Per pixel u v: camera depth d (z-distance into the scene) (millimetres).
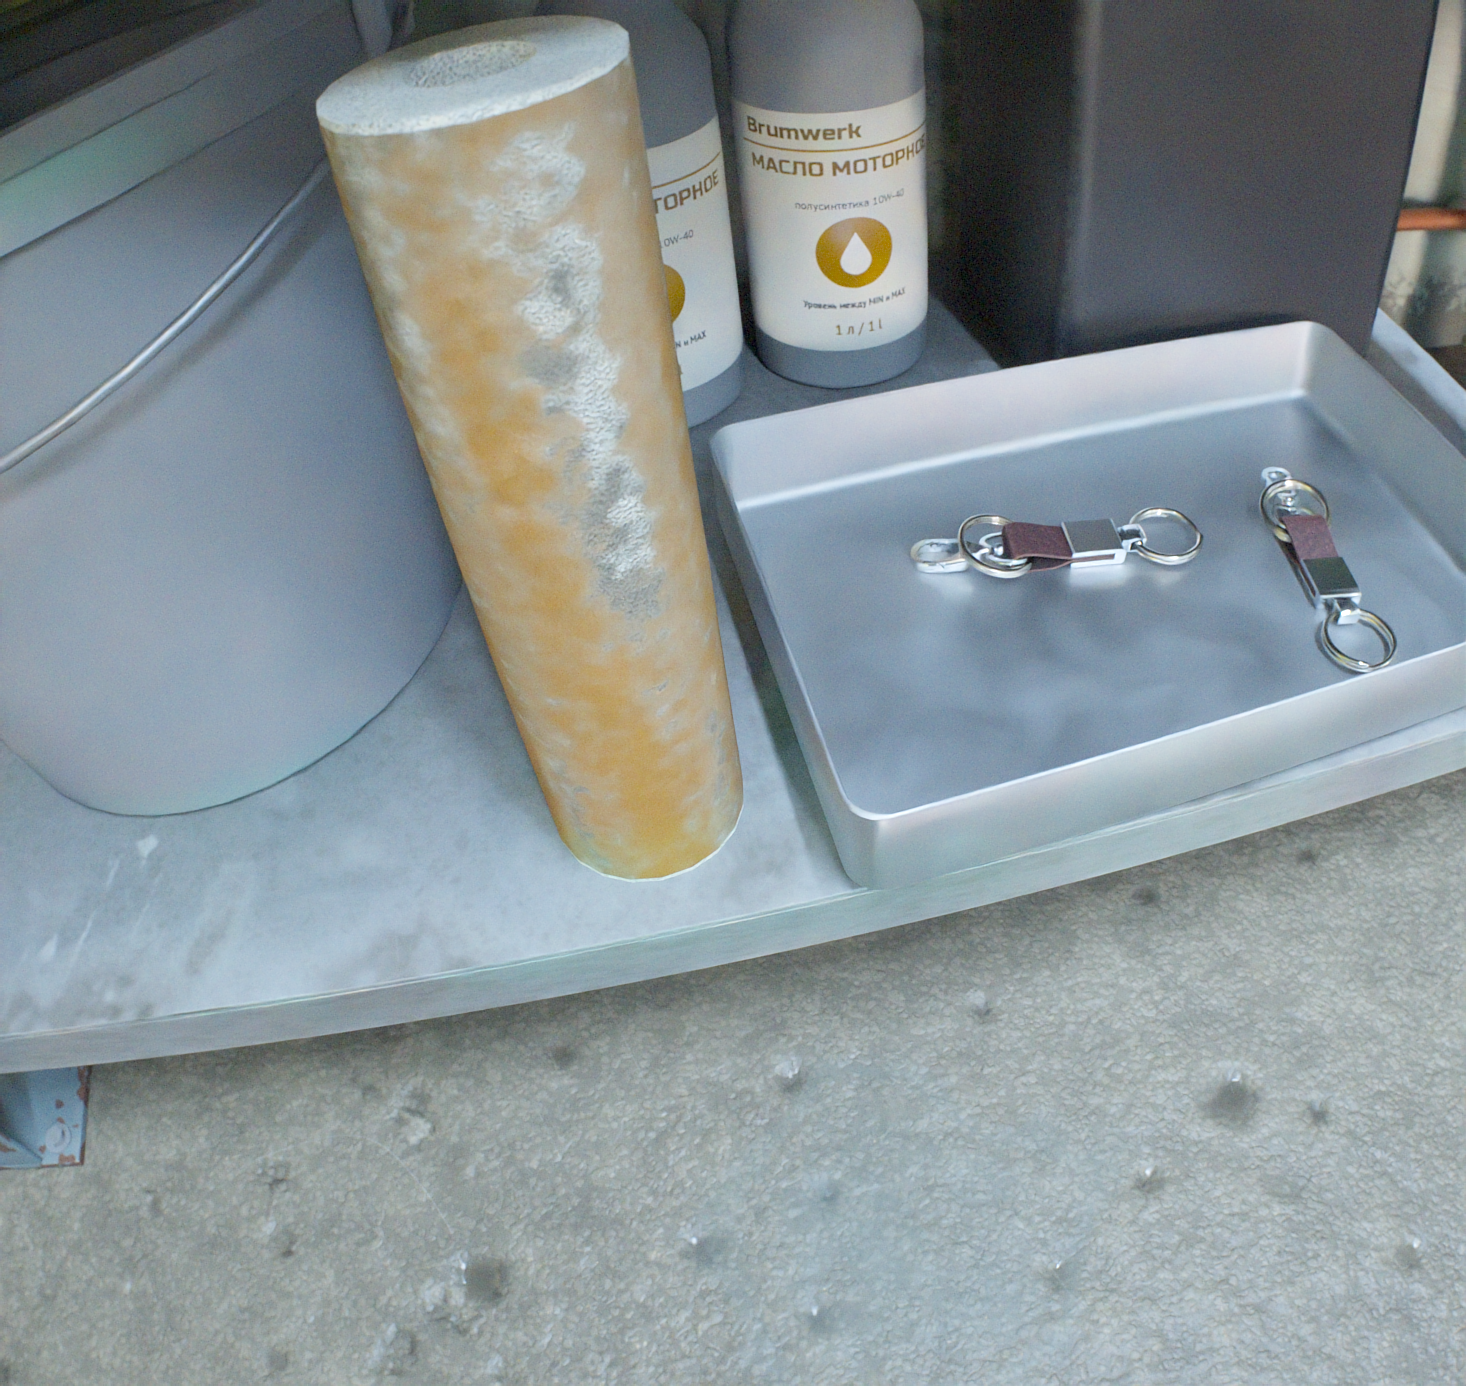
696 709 324
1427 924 451
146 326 262
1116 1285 370
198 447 297
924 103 461
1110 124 408
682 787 340
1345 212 454
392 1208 412
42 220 221
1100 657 414
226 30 230
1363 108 415
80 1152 424
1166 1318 358
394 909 369
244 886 378
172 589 321
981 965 467
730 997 468
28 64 387
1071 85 399
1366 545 442
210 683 354
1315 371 499
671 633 297
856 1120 427
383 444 369
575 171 202
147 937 366
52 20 378
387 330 231
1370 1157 386
